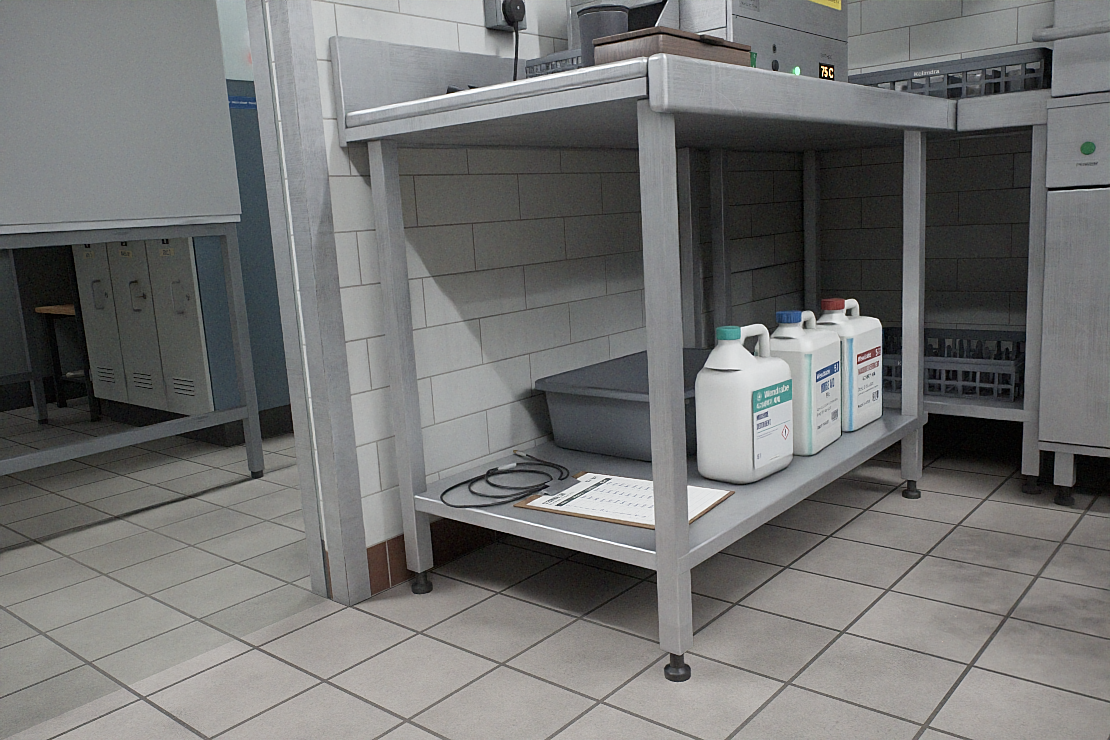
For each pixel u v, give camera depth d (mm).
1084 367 1913
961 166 2717
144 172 2321
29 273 4010
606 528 1483
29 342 3577
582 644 1517
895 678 1352
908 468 2126
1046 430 1982
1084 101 1831
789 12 1883
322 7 1590
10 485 2742
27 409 3986
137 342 3250
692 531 1445
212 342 2978
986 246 2710
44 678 1513
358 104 1633
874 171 2886
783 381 1702
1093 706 1249
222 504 2420
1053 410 1966
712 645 1487
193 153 2418
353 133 1601
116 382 3421
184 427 2467
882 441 1931
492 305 1963
